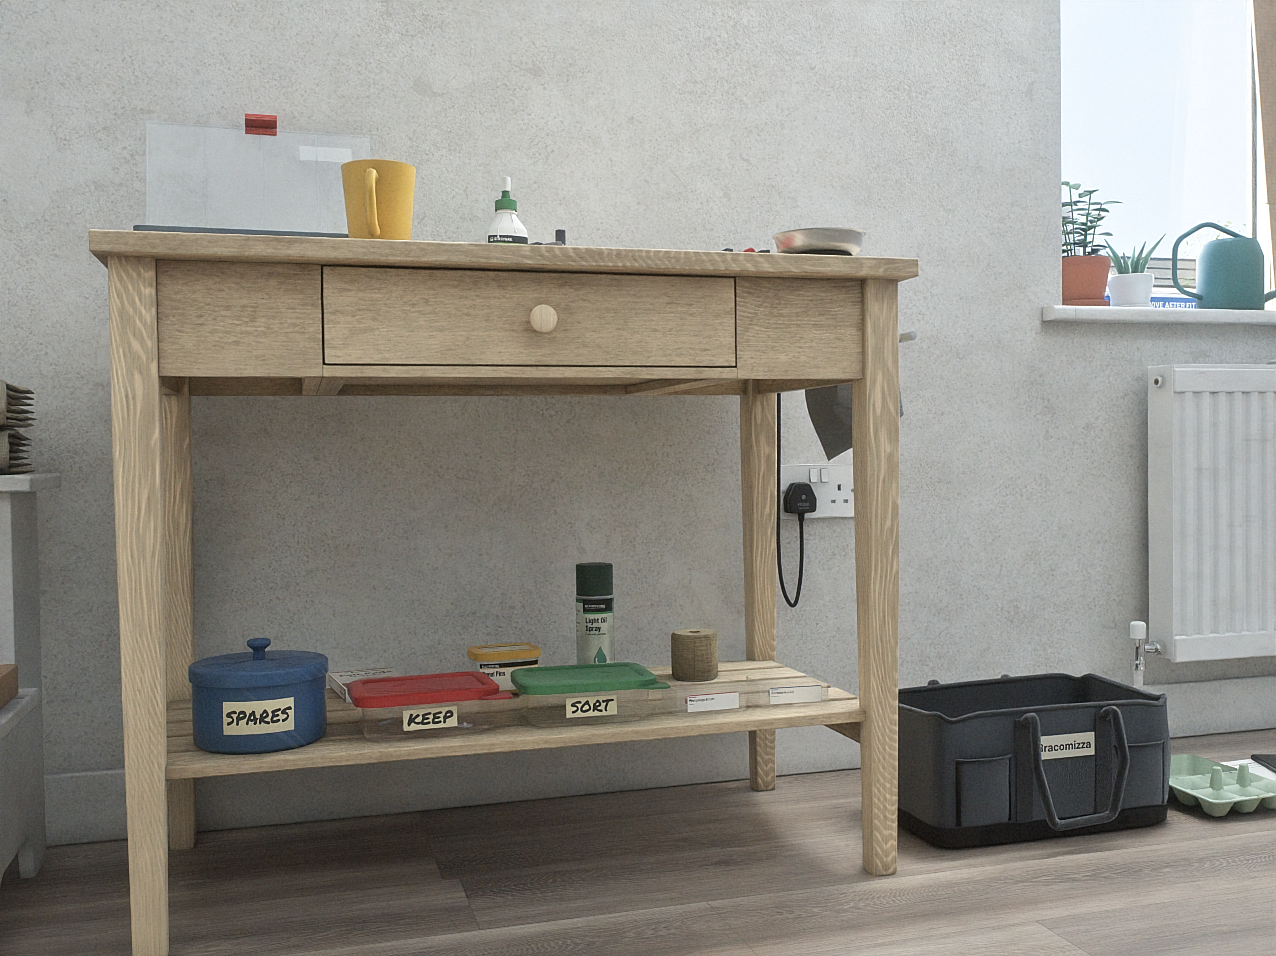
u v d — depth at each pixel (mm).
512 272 1311
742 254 1351
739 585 1887
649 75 1829
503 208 1691
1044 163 2027
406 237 1322
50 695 1612
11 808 1370
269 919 1340
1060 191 2037
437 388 1673
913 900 1368
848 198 1927
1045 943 1244
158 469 1208
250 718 1277
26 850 1476
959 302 1987
